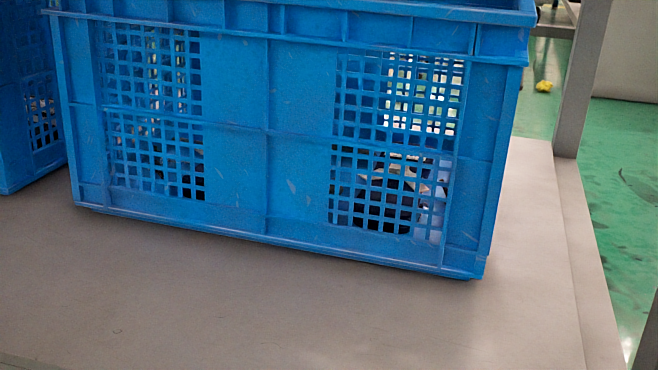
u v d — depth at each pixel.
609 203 1.247
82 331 0.556
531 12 0.536
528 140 1.081
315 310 0.602
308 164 0.652
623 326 0.875
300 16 0.593
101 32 0.656
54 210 0.759
